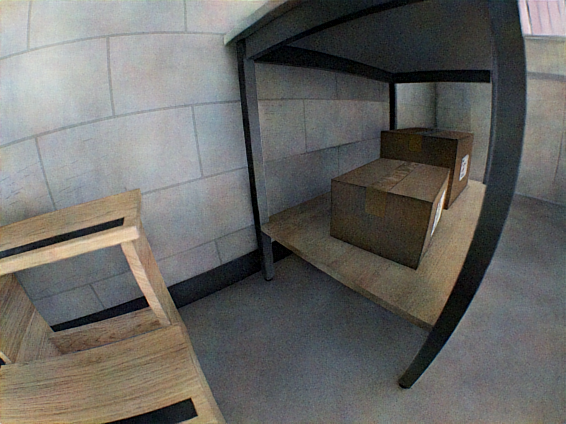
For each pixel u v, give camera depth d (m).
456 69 0.722
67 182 0.373
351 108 0.932
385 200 0.409
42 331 0.271
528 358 0.216
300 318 0.562
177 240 0.577
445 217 0.555
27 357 0.183
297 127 0.760
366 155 1.086
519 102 0.125
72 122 0.357
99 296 0.449
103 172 0.426
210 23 0.495
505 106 0.139
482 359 0.288
